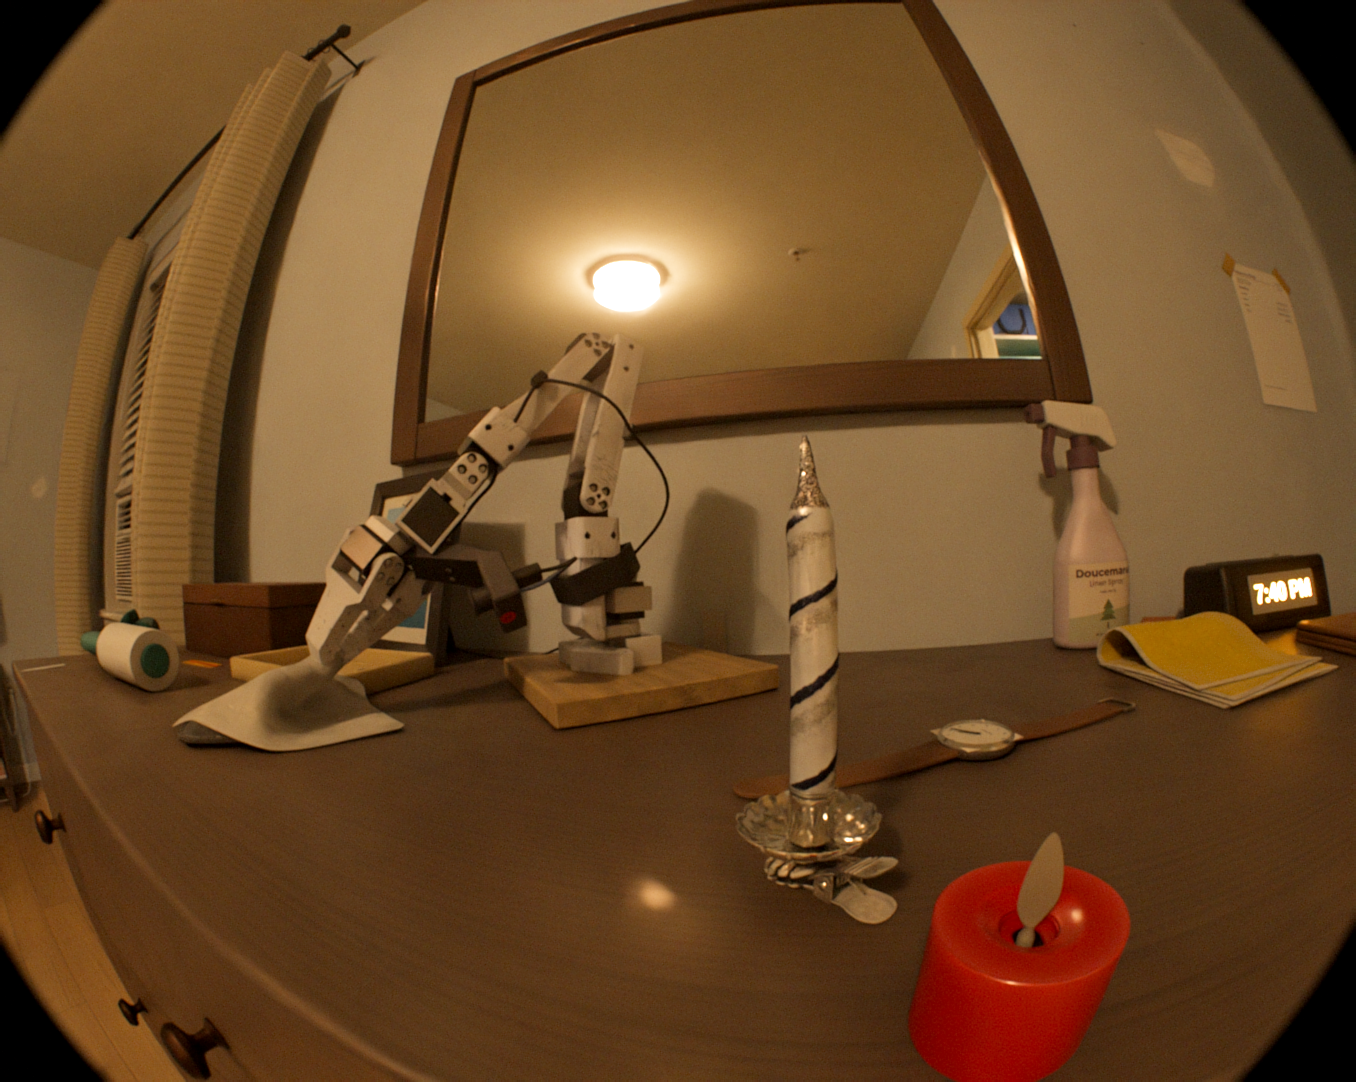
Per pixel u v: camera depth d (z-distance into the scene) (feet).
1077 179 1.399
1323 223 0.761
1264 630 0.854
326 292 2.389
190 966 0.333
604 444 1.203
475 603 0.928
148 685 0.859
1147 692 0.715
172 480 2.056
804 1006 0.250
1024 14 1.389
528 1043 0.219
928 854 0.420
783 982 0.278
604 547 1.184
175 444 2.065
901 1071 0.175
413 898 0.370
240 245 2.175
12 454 3.072
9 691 2.772
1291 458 1.106
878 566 1.618
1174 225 1.264
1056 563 1.254
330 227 2.448
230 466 2.586
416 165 2.272
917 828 0.476
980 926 0.204
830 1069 0.189
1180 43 1.061
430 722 0.946
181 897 0.258
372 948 0.287
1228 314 1.202
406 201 2.261
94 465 3.278
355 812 0.524
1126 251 1.352
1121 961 0.191
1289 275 1.039
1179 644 0.792
